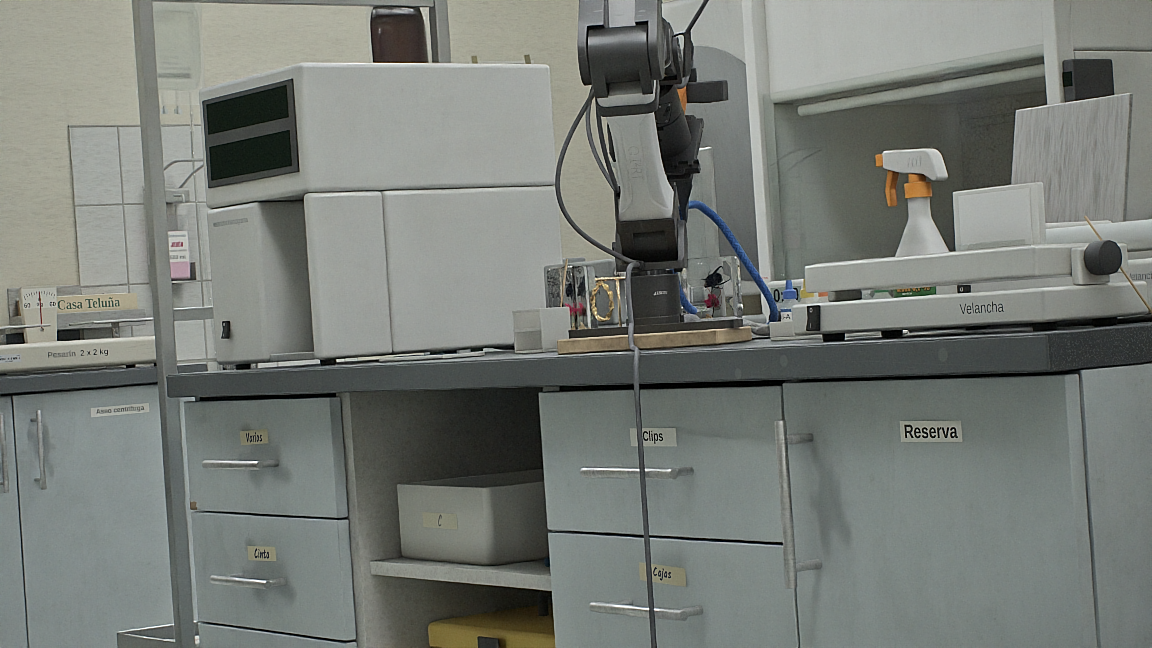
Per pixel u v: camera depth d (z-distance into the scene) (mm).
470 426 3424
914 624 2394
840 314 2500
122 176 6189
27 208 6050
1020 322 2295
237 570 3573
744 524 2602
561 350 2865
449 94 3553
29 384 5296
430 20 4167
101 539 5401
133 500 5447
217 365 6317
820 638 2510
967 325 2353
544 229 3637
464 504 3176
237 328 3614
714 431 2635
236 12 6392
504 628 3162
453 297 3544
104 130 6165
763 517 2575
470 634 3201
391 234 3489
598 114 2870
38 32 6083
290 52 6477
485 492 3136
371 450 3334
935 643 2371
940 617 2363
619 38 2756
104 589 5400
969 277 2356
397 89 3504
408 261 3504
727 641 2637
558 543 2890
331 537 3338
